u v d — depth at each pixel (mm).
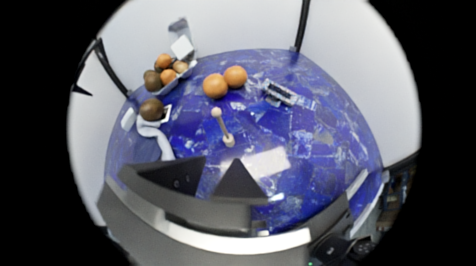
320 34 286
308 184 158
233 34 402
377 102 145
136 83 387
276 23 359
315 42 355
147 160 169
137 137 204
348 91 298
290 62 408
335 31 188
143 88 392
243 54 452
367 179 121
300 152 193
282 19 331
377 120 161
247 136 217
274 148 201
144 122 186
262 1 225
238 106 259
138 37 166
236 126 230
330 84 330
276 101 251
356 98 261
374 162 138
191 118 246
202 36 364
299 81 320
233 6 245
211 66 391
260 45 496
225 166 186
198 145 209
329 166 170
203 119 243
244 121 236
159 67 282
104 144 170
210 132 224
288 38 456
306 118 236
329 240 51
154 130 205
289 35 435
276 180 169
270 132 220
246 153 198
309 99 272
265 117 240
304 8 216
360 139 191
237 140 213
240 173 54
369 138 187
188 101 280
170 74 275
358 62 173
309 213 126
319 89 302
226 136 175
